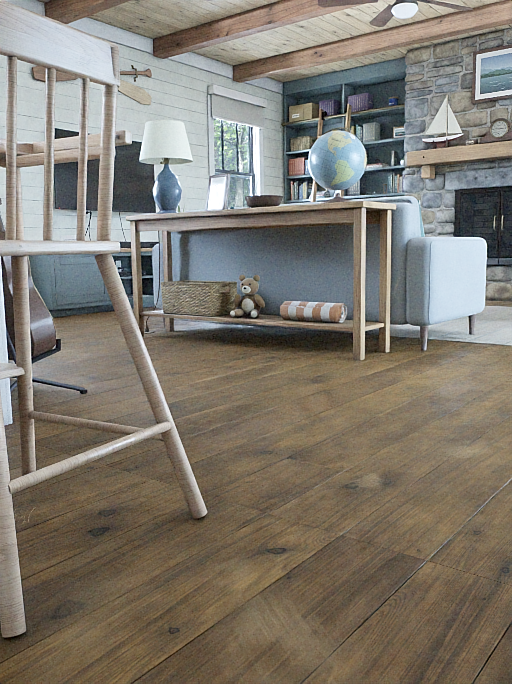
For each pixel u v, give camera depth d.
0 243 1.027
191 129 7.251
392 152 7.794
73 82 5.980
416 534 1.259
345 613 0.992
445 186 7.067
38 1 5.613
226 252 4.112
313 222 3.284
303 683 0.834
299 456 1.742
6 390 2.100
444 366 3.007
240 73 7.632
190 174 7.292
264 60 7.403
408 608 1.003
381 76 7.669
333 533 1.270
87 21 6.027
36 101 5.693
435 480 1.548
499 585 1.066
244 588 1.069
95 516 1.369
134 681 0.845
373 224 3.461
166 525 1.318
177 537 1.263
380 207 3.207
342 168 3.196
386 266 3.356
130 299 6.124
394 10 4.851
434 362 3.114
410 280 3.366
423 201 7.247
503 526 1.289
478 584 1.070
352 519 1.333
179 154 3.949
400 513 1.360
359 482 1.542
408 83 7.212
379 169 7.828
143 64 6.627
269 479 1.572
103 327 4.750
